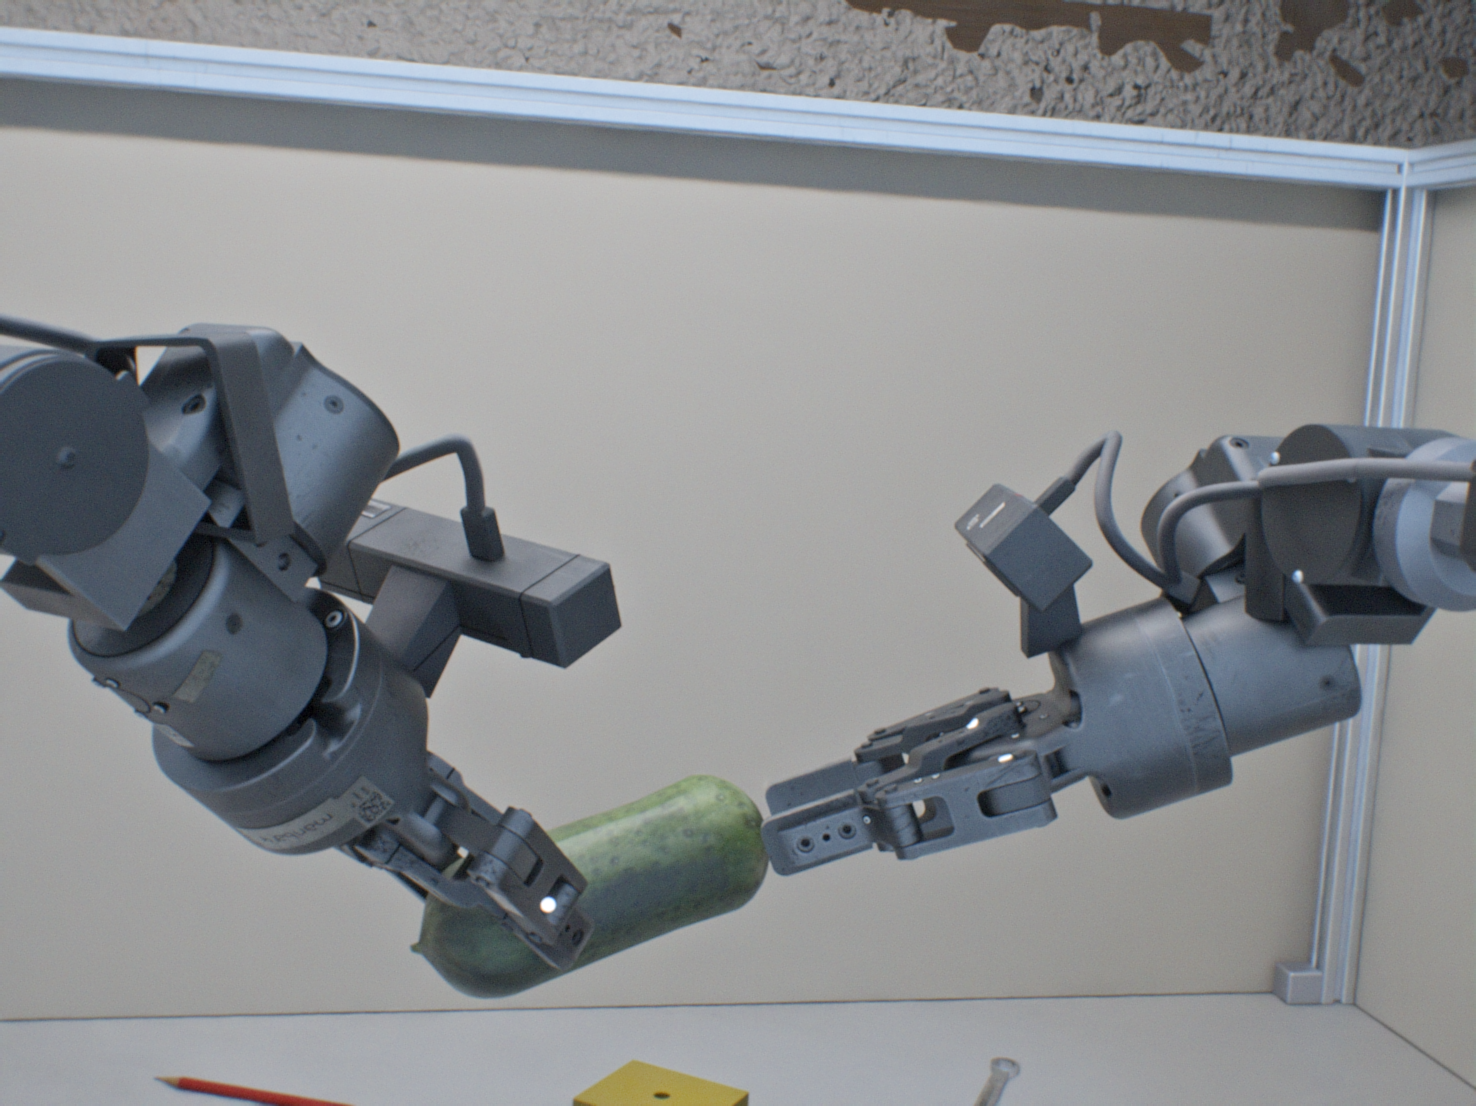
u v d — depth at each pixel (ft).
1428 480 1.815
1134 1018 4.538
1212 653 2.082
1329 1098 4.103
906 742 2.253
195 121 3.953
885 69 5.278
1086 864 4.627
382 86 3.952
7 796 4.055
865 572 4.403
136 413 1.520
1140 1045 4.359
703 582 4.323
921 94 5.313
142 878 4.140
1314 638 2.013
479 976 2.087
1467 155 4.220
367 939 4.266
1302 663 2.063
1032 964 4.631
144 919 4.153
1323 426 1.937
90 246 3.942
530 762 4.292
